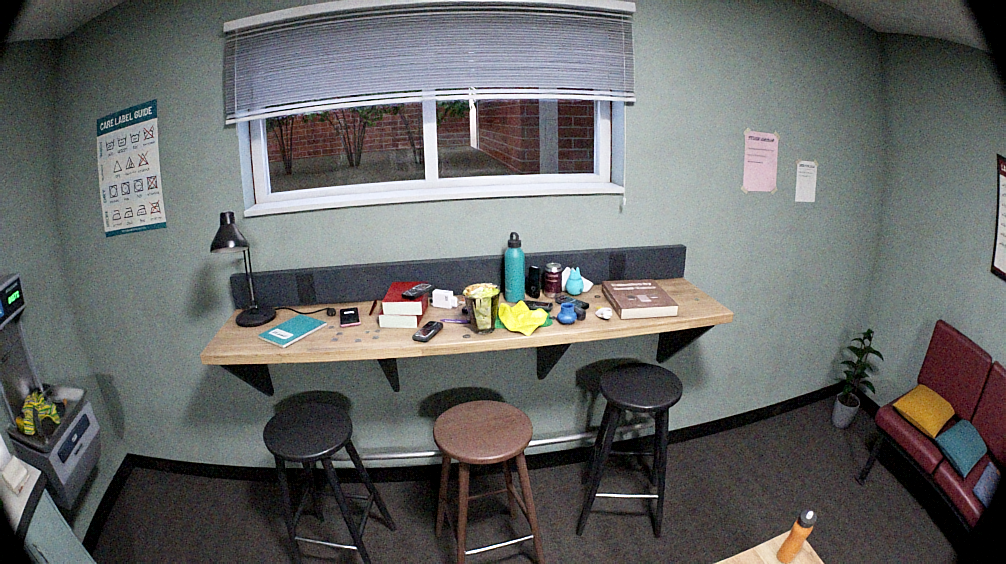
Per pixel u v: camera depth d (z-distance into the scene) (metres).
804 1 1.689
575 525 1.880
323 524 1.855
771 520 1.695
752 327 2.211
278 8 1.449
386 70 1.569
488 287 1.512
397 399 2.030
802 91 1.845
